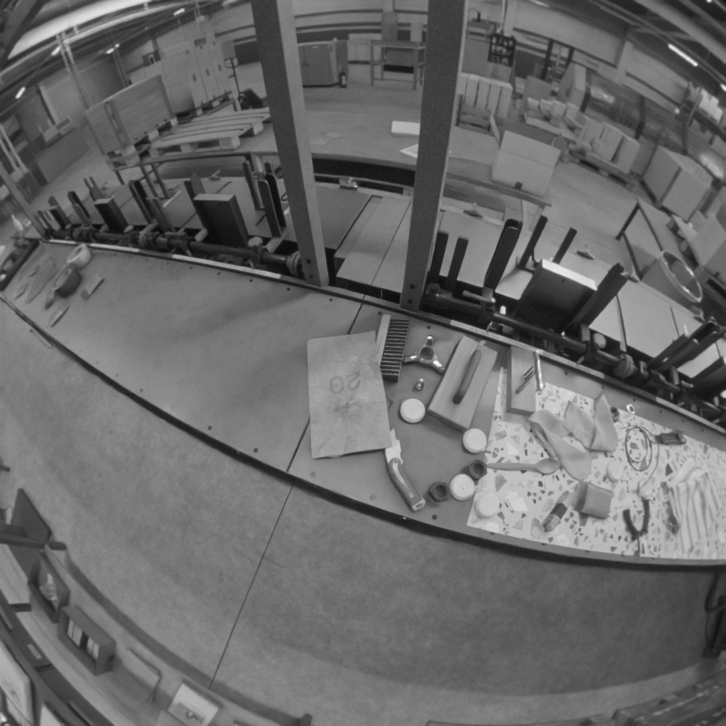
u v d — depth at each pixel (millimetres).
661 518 450
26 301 899
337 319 735
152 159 2295
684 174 2085
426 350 682
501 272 666
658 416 575
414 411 610
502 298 1217
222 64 2602
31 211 944
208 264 839
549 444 562
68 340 756
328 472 571
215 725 631
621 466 529
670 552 402
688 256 1455
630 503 485
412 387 648
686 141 2103
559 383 638
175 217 1015
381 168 2212
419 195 451
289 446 597
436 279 683
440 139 352
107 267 912
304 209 559
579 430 576
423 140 363
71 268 858
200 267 852
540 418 598
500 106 3057
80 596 871
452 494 534
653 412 582
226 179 1127
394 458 561
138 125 2030
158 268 871
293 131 407
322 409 627
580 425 582
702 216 2415
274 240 829
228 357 697
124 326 763
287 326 731
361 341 699
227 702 716
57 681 277
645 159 2866
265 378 668
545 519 492
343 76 4539
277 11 217
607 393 618
